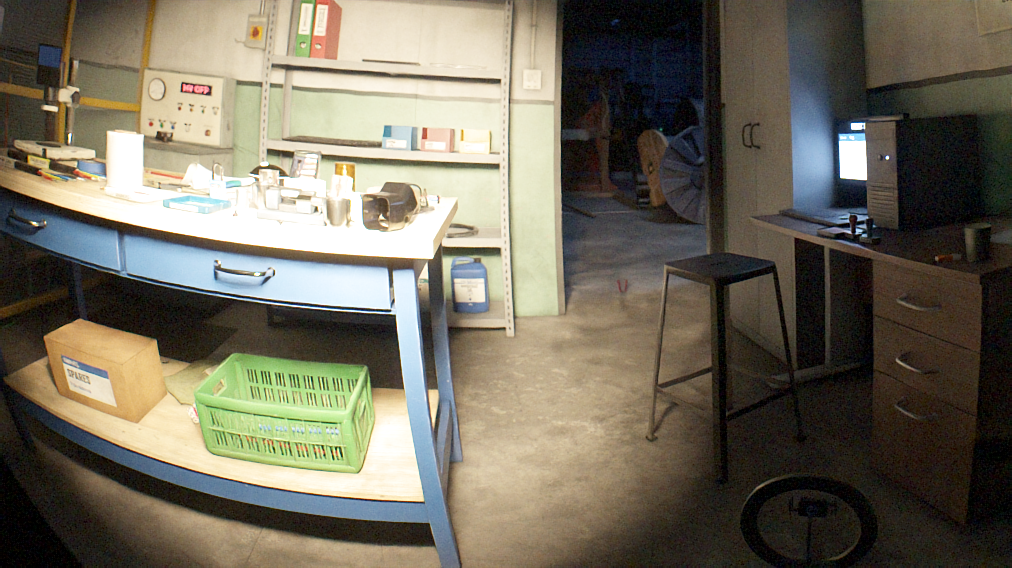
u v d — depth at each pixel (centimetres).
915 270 127.6
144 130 191.4
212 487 57.0
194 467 56.3
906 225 163.9
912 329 125.1
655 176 759.0
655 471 132.5
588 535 98.6
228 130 221.3
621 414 169.4
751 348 238.3
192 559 39.3
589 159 1058.5
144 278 66.0
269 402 92.2
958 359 108.9
